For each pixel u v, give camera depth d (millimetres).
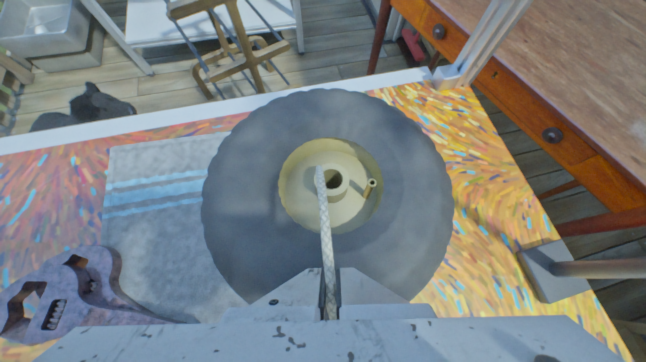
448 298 268
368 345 53
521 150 1361
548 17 642
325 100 254
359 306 78
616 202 544
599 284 1103
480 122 364
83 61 1367
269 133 236
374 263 195
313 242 204
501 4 283
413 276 198
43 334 210
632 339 919
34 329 211
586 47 604
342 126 249
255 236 197
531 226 306
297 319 73
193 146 318
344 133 250
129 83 1385
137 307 237
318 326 58
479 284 275
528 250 282
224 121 339
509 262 287
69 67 1377
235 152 224
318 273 104
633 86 561
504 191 322
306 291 91
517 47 590
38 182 292
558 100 532
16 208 279
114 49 1474
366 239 205
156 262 262
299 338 55
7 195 284
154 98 1354
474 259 286
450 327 58
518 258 287
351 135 249
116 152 308
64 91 1339
